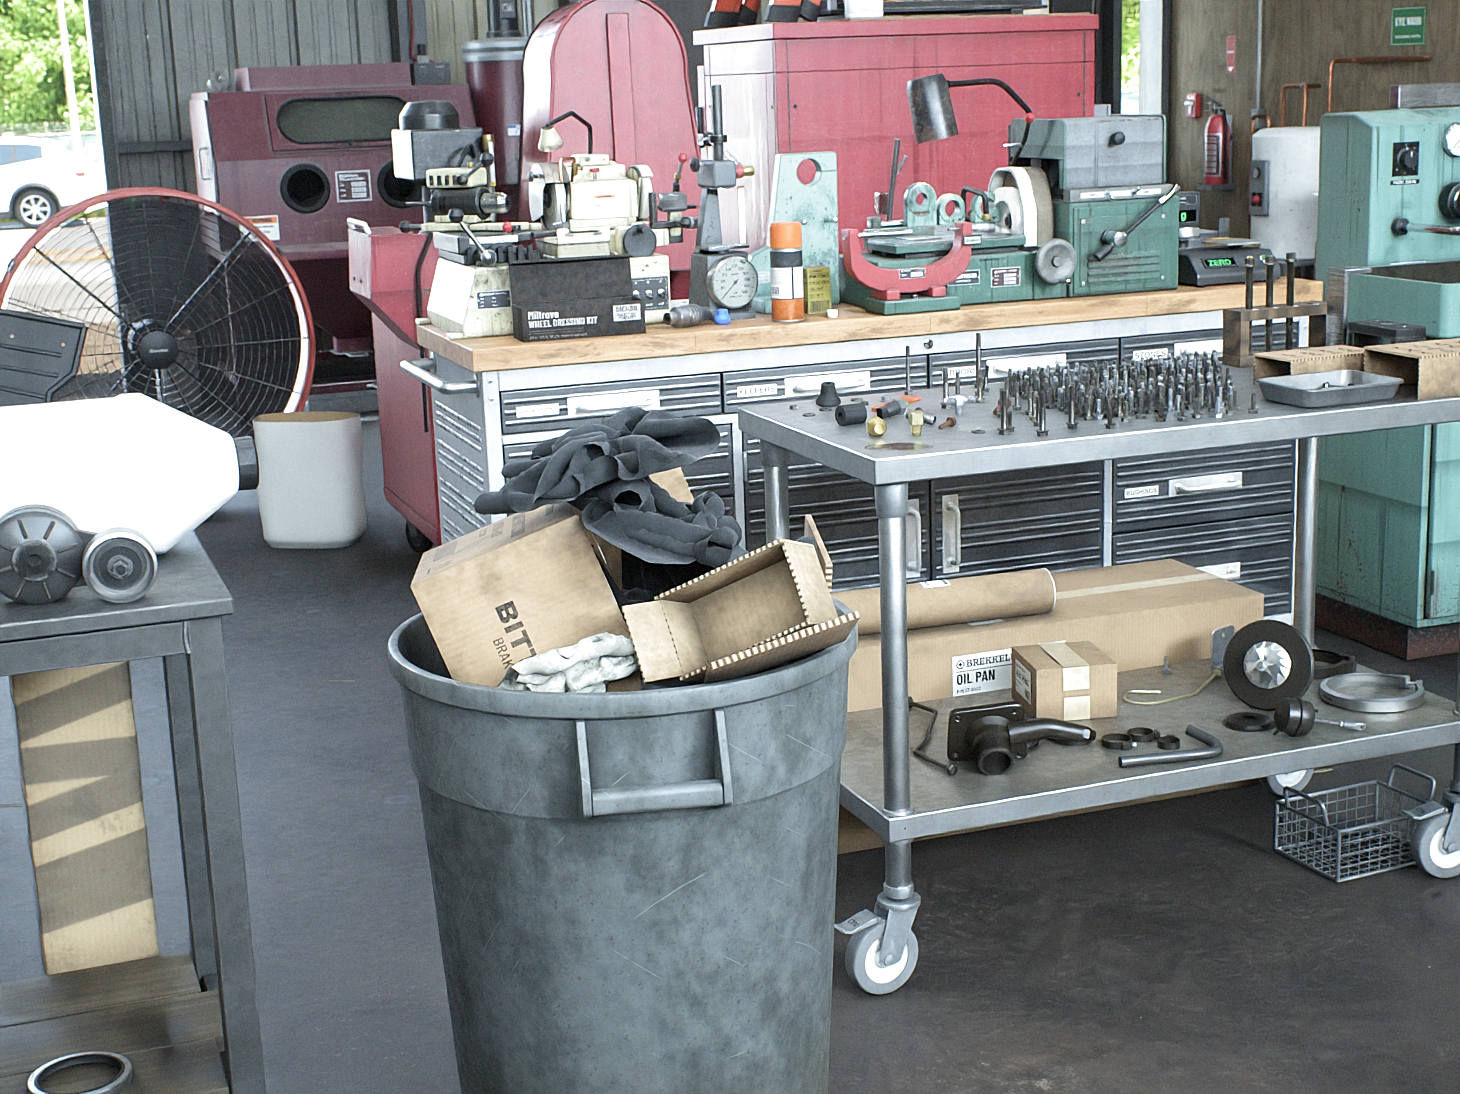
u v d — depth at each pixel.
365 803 4.235
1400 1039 3.060
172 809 4.241
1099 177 4.422
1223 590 4.110
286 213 8.843
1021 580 3.935
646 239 4.178
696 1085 2.332
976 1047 3.083
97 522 2.281
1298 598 4.007
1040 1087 2.955
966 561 4.405
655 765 2.207
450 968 2.430
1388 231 5.110
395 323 5.667
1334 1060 3.003
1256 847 3.826
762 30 5.527
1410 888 3.613
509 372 3.964
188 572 2.262
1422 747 3.547
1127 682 3.860
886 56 5.594
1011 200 4.442
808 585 2.221
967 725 3.404
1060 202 4.415
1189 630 4.029
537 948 2.293
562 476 2.253
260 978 3.414
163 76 9.974
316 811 4.199
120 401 2.341
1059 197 4.491
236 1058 2.256
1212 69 11.304
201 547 2.385
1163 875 3.710
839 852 3.864
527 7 10.311
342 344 9.339
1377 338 3.704
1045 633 3.920
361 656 5.339
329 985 3.378
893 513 3.100
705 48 5.977
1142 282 4.469
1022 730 3.384
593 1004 2.294
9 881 3.880
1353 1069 2.975
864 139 5.619
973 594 3.897
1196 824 3.952
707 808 2.238
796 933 2.369
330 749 4.592
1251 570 4.672
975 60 5.689
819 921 2.416
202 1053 2.343
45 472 2.249
